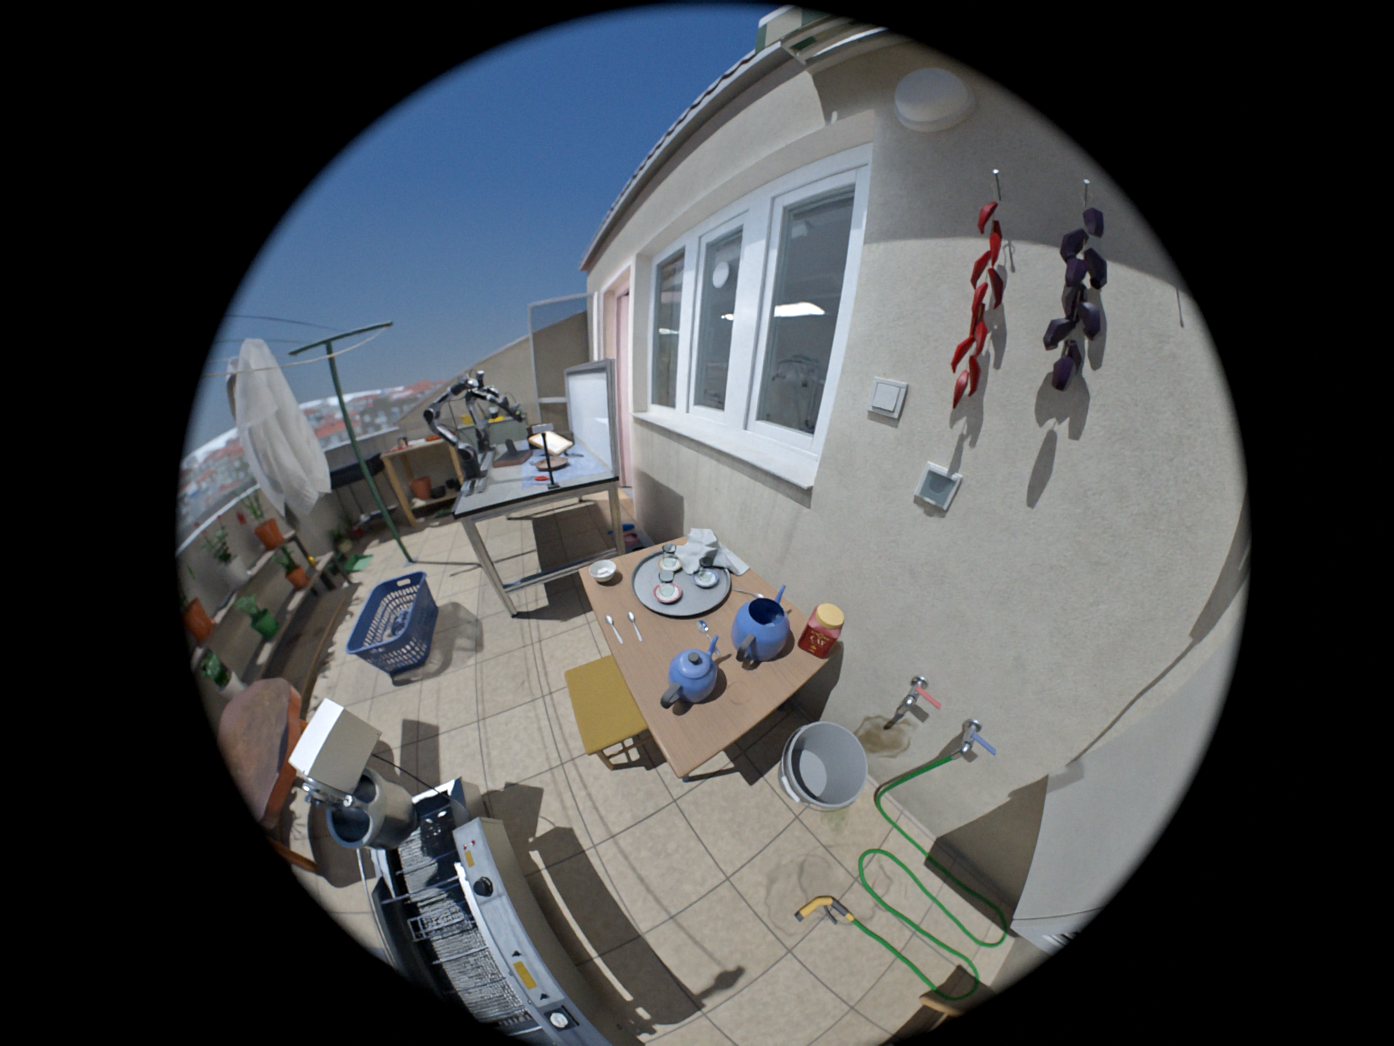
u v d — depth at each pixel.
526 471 1.308
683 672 0.533
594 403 1.391
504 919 0.185
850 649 0.775
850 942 0.284
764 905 0.426
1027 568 0.340
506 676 0.996
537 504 1.116
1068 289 0.139
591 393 1.399
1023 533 0.339
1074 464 0.236
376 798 0.219
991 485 0.374
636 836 0.593
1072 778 0.192
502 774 0.653
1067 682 0.267
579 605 1.446
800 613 0.845
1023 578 0.349
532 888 0.370
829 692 0.895
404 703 0.712
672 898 0.437
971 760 0.450
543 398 2.342
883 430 0.533
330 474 1.095
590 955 0.239
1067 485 0.254
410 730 0.636
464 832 0.318
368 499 1.638
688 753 0.469
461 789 0.466
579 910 0.354
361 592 1.098
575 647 1.210
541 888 0.379
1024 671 0.351
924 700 0.575
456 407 1.933
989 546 0.400
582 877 0.445
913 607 0.574
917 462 0.490
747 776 0.808
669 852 0.563
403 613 1.035
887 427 0.523
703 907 0.420
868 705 0.749
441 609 1.205
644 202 0.913
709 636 0.731
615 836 0.581
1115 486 0.181
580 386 1.597
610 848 0.545
